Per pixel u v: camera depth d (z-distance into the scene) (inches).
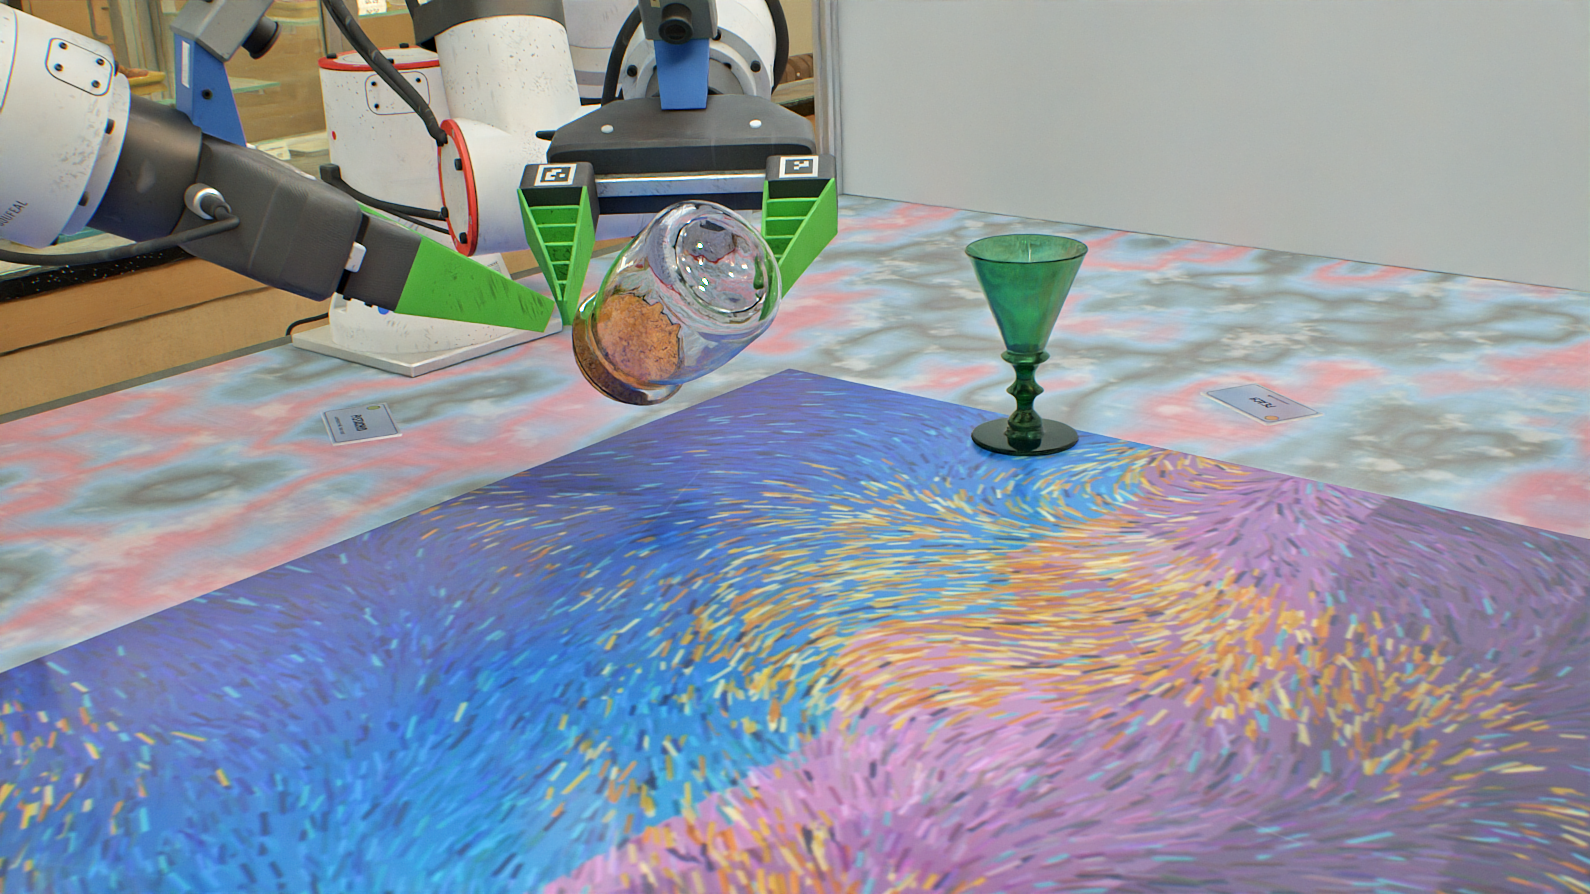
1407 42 57.48
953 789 28.72
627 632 34.69
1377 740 29.78
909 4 69.53
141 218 25.44
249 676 33.41
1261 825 27.42
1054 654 33.19
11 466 45.21
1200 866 26.41
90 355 97.28
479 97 39.27
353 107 50.72
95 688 33.14
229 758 30.46
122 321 97.80
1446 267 58.76
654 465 43.65
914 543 38.46
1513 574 35.93
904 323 55.20
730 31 35.83
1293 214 61.71
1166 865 26.47
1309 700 31.18
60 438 47.21
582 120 34.44
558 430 46.51
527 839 27.72
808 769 29.48
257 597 36.86
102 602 36.95
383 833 28.02
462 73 39.47
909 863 26.74
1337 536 38.07
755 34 36.56
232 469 44.46
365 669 33.53
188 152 25.51
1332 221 60.86
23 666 34.13
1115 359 50.89
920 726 30.74
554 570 37.70
